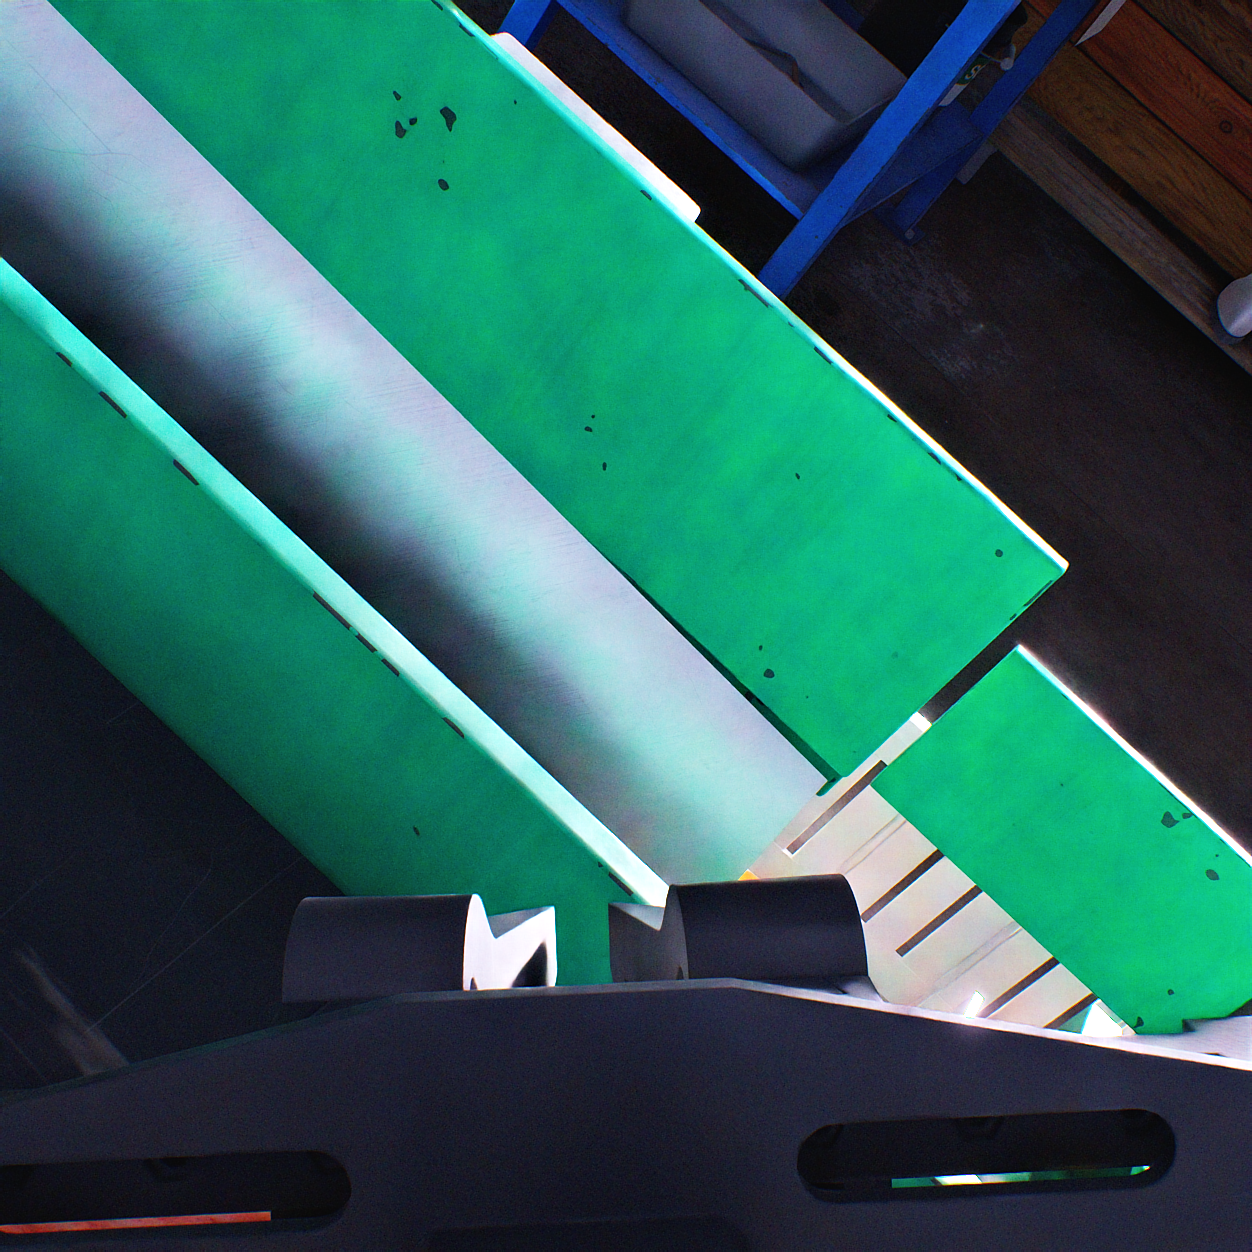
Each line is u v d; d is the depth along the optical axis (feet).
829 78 9.441
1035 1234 0.476
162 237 2.509
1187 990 2.401
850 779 4.870
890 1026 0.469
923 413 9.576
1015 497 9.532
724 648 2.474
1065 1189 0.477
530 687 2.472
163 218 2.513
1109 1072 0.472
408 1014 0.465
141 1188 0.516
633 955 0.751
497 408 2.481
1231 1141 0.475
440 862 1.538
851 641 2.377
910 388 9.691
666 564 2.460
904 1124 0.522
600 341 2.362
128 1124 0.465
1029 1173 2.361
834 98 9.463
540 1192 0.470
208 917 1.495
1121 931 2.410
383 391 2.507
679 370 2.326
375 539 2.481
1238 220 12.668
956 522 2.236
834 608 2.367
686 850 2.461
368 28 2.326
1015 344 10.947
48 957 1.389
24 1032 1.337
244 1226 0.474
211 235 2.516
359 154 2.412
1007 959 4.879
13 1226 1.121
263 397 2.493
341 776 1.550
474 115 2.308
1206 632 9.762
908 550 2.282
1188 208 12.789
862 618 2.354
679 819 2.466
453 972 0.596
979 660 8.190
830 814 6.802
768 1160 0.472
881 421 2.225
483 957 0.637
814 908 0.609
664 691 2.485
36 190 2.504
